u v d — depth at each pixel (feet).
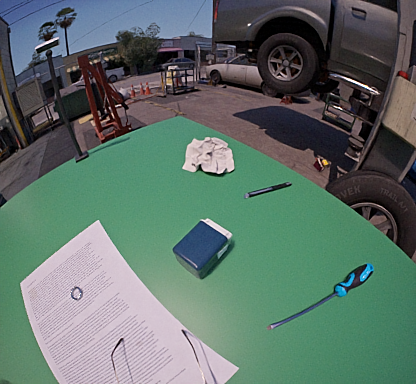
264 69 5.133
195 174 1.534
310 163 6.274
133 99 14.732
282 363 0.507
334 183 2.577
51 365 0.311
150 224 1.137
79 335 0.538
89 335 0.557
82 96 11.172
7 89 4.878
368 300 0.648
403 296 0.552
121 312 0.698
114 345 0.553
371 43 1.832
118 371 0.445
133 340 0.595
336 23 2.205
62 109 1.297
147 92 15.874
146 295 0.788
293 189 1.407
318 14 2.372
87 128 9.590
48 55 0.782
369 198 2.004
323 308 0.694
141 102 13.317
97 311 0.674
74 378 0.317
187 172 1.554
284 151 6.843
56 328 0.515
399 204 1.558
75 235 1.022
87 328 0.584
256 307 0.753
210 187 1.411
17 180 5.610
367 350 0.401
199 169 1.588
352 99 3.460
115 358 0.498
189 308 0.754
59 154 7.142
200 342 0.622
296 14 2.808
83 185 1.430
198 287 0.841
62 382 0.255
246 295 0.805
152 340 0.611
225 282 0.863
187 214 1.207
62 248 0.927
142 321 0.680
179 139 2.040
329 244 1.000
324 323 0.627
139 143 1.997
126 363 0.491
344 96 18.618
